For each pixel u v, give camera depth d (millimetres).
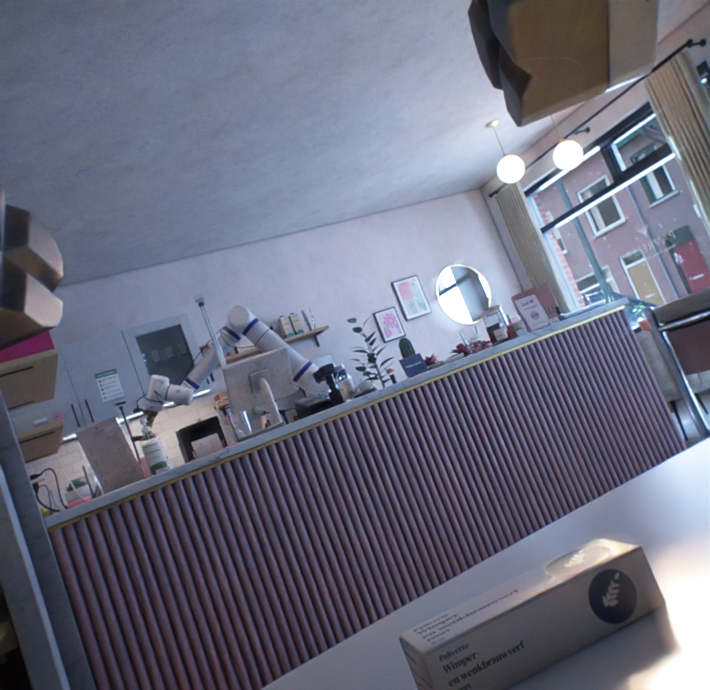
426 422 2528
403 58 3933
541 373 2783
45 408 4846
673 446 2953
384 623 418
